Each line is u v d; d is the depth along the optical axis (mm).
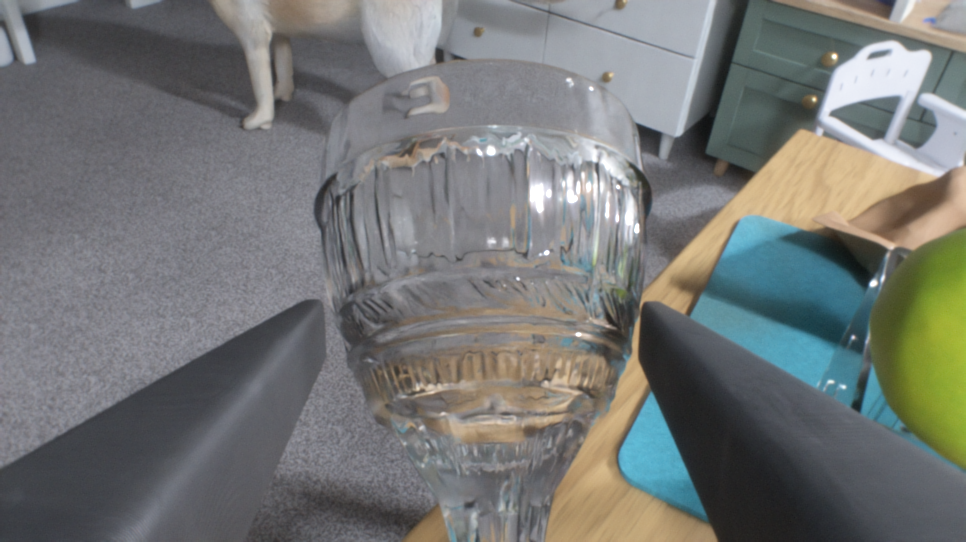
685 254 517
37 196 1793
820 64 1705
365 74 2426
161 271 1604
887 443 90
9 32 2297
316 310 151
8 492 78
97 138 2018
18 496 77
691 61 1860
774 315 466
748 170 2084
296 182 1905
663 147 2080
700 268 505
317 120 2167
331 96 2290
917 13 1613
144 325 1474
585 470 371
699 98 2005
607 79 2001
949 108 1507
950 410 169
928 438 181
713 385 110
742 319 461
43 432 1262
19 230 1687
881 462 85
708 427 109
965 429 168
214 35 2602
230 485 99
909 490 79
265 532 1142
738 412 101
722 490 102
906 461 85
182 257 1645
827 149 648
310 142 2066
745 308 469
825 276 500
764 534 87
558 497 358
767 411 99
